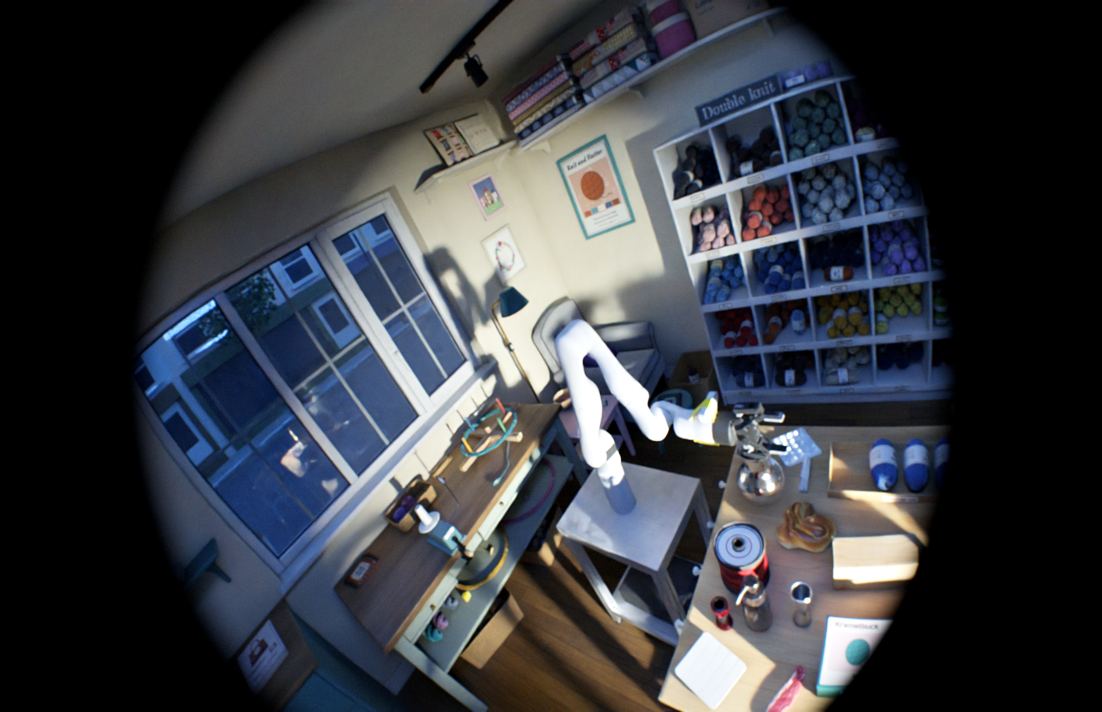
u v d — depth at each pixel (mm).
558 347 1018
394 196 2193
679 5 1713
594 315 3282
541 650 1824
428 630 1698
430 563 1594
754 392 2403
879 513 854
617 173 2448
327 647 1592
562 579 2119
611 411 2380
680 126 2085
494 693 1736
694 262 2156
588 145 2444
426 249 2309
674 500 1311
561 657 1748
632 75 1857
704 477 2210
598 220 2740
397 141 2147
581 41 1885
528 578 2236
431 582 1497
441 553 1615
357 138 1960
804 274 1837
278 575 1650
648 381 2780
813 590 813
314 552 1679
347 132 1795
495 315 2487
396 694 1938
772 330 2138
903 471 889
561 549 2298
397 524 1824
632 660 1586
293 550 1714
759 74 1709
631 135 2272
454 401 2360
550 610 1991
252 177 1544
